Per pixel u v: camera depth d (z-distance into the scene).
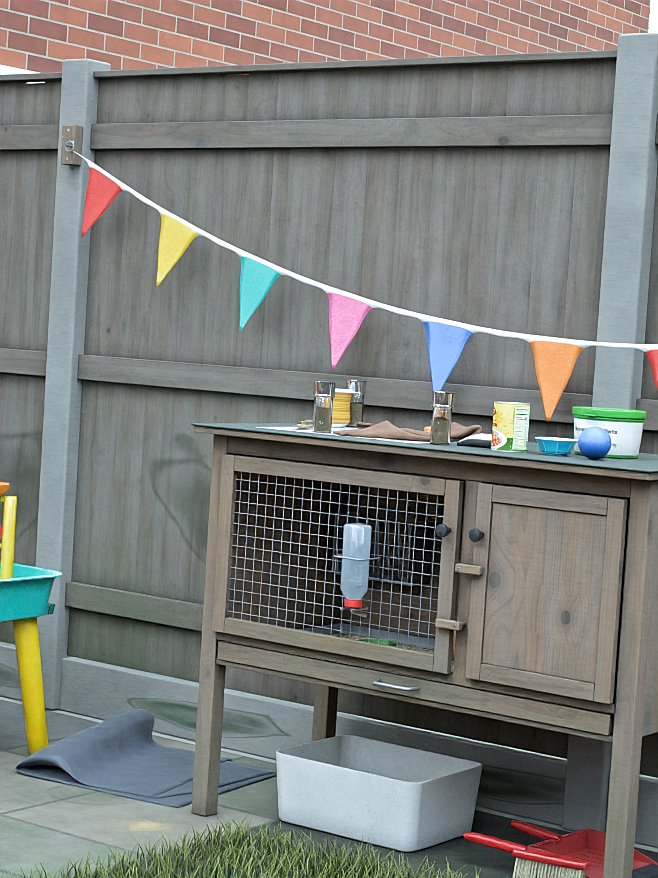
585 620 3.752
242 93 5.046
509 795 4.557
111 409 5.333
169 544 5.211
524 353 4.547
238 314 5.060
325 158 4.887
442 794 4.217
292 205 4.951
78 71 5.324
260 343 5.019
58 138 5.411
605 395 4.363
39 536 5.433
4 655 5.560
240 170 5.053
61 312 5.373
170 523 5.208
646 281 4.341
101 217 5.348
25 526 5.536
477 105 4.616
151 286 5.242
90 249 5.373
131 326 5.285
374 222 4.799
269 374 4.972
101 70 5.352
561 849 4.201
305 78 4.923
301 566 4.574
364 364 4.821
